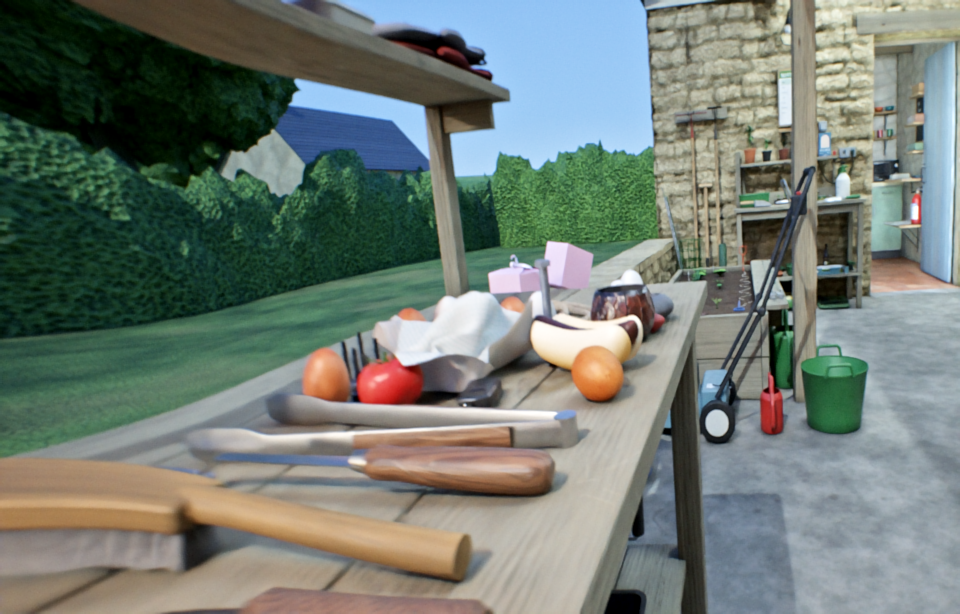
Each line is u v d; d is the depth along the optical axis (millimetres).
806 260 2792
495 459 356
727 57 5219
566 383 582
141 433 539
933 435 2447
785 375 3130
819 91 5160
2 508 297
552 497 358
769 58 5170
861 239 4854
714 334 2979
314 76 789
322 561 307
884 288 5787
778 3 5063
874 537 1785
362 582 288
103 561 306
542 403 531
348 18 707
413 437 427
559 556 298
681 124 5387
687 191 5499
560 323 638
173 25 579
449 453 362
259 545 325
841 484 2114
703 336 2990
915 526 1822
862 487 2084
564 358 606
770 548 1770
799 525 1878
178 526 293
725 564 1712
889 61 7886
